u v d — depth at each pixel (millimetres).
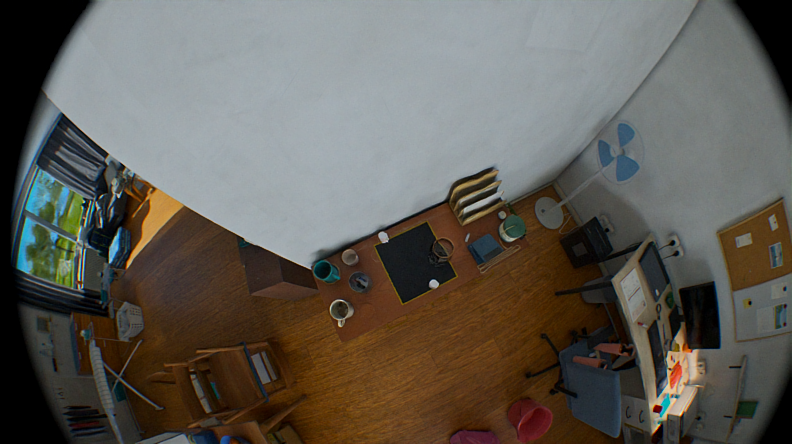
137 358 1255
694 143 535
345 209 747
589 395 786
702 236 653
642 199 1099
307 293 1543
